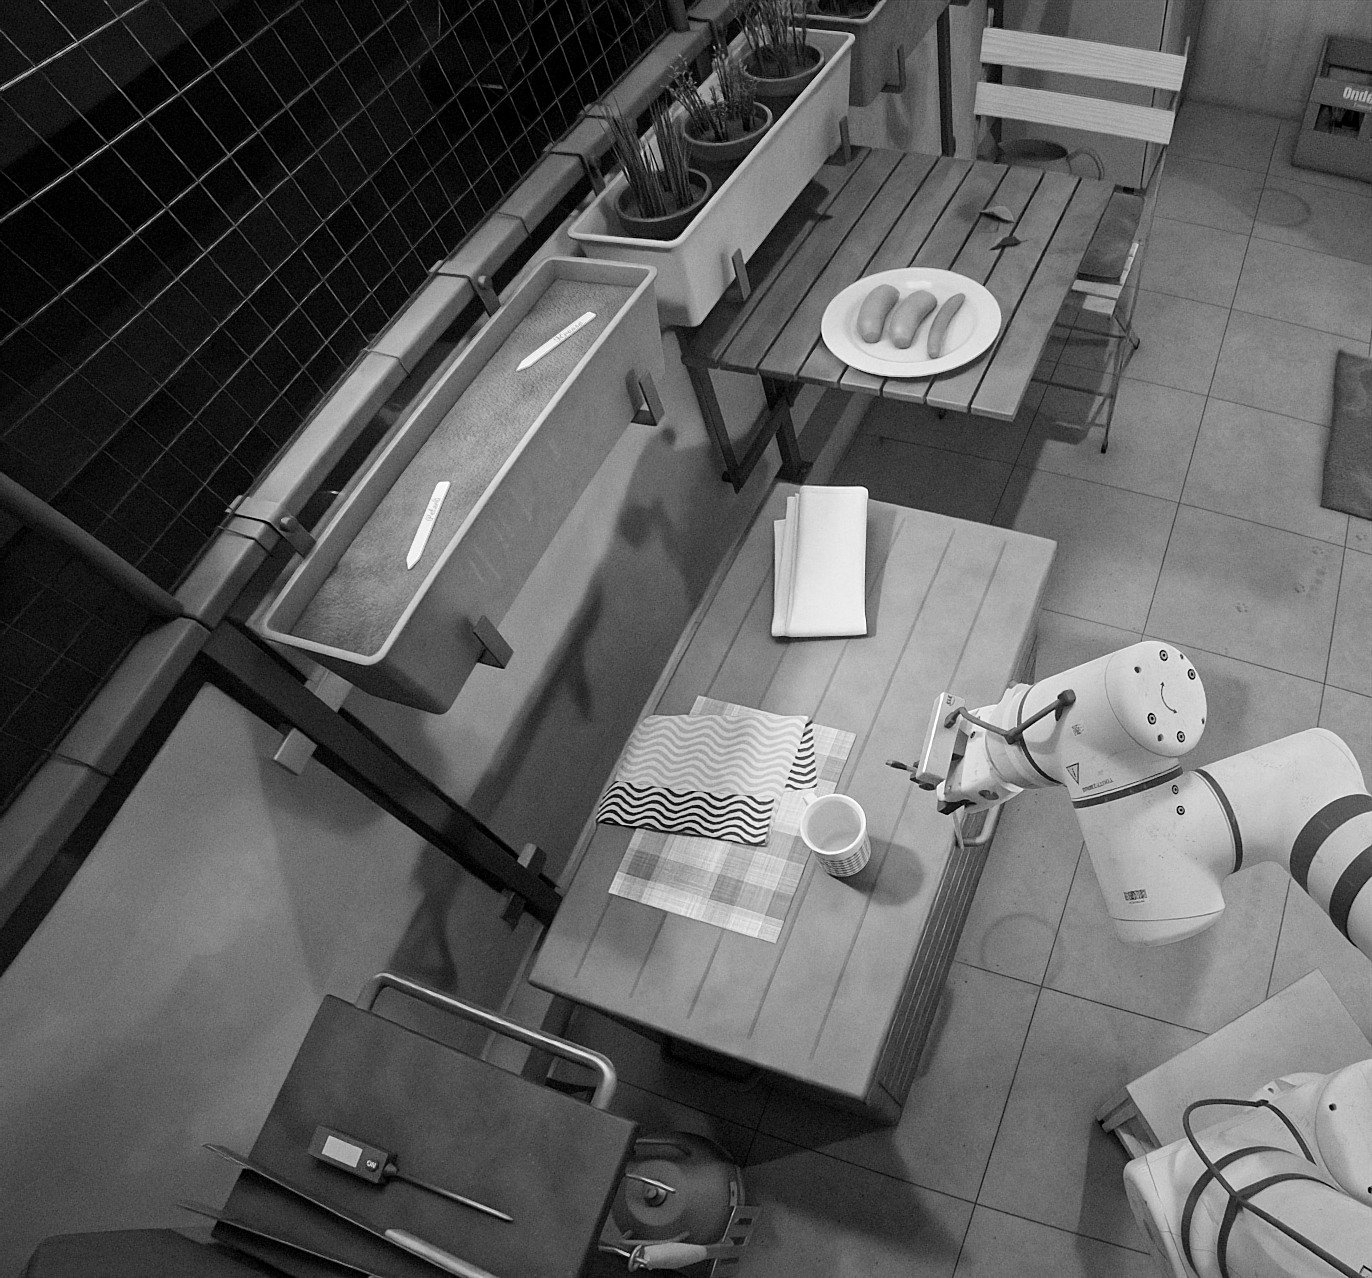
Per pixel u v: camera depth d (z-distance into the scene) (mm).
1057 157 2434
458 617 882
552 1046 751
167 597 728
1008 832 1786
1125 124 1681
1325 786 758
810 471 2017
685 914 1138
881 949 1122
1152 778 765
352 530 865
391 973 776
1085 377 2269
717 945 1124
